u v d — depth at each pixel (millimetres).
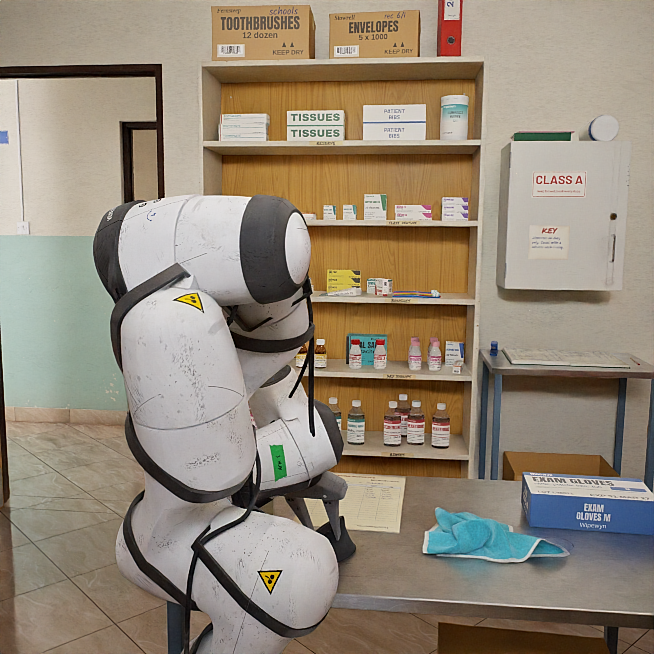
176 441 605
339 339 2972
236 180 2933
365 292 2885
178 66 2921
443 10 2482
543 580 1117
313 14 2833
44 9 2953
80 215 4553
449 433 2972
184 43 2906
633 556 1204
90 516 3184
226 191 2943
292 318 785
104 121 4454
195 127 2947
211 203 637
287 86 2859
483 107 2510
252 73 2713
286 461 916
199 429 604
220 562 663
